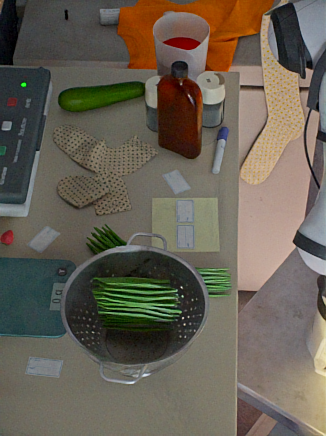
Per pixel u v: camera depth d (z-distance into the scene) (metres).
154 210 1.886
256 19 2.331
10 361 1.665
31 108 1.982
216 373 1.644
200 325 1.561
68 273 1.766
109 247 1.790
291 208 2.576
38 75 2.049
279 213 2.593
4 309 1.715
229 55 2.230
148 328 1.650
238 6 2.340
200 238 1.838
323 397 1.814
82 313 1.656
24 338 1.696
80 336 1.627
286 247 2.694
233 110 2.071
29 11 2.372
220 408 1.600
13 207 1.854
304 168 2.463
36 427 1.582
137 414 1.595
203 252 1.817
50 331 1.683
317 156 3.252
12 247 1.831
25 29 2.326
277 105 2.304
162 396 1.616
